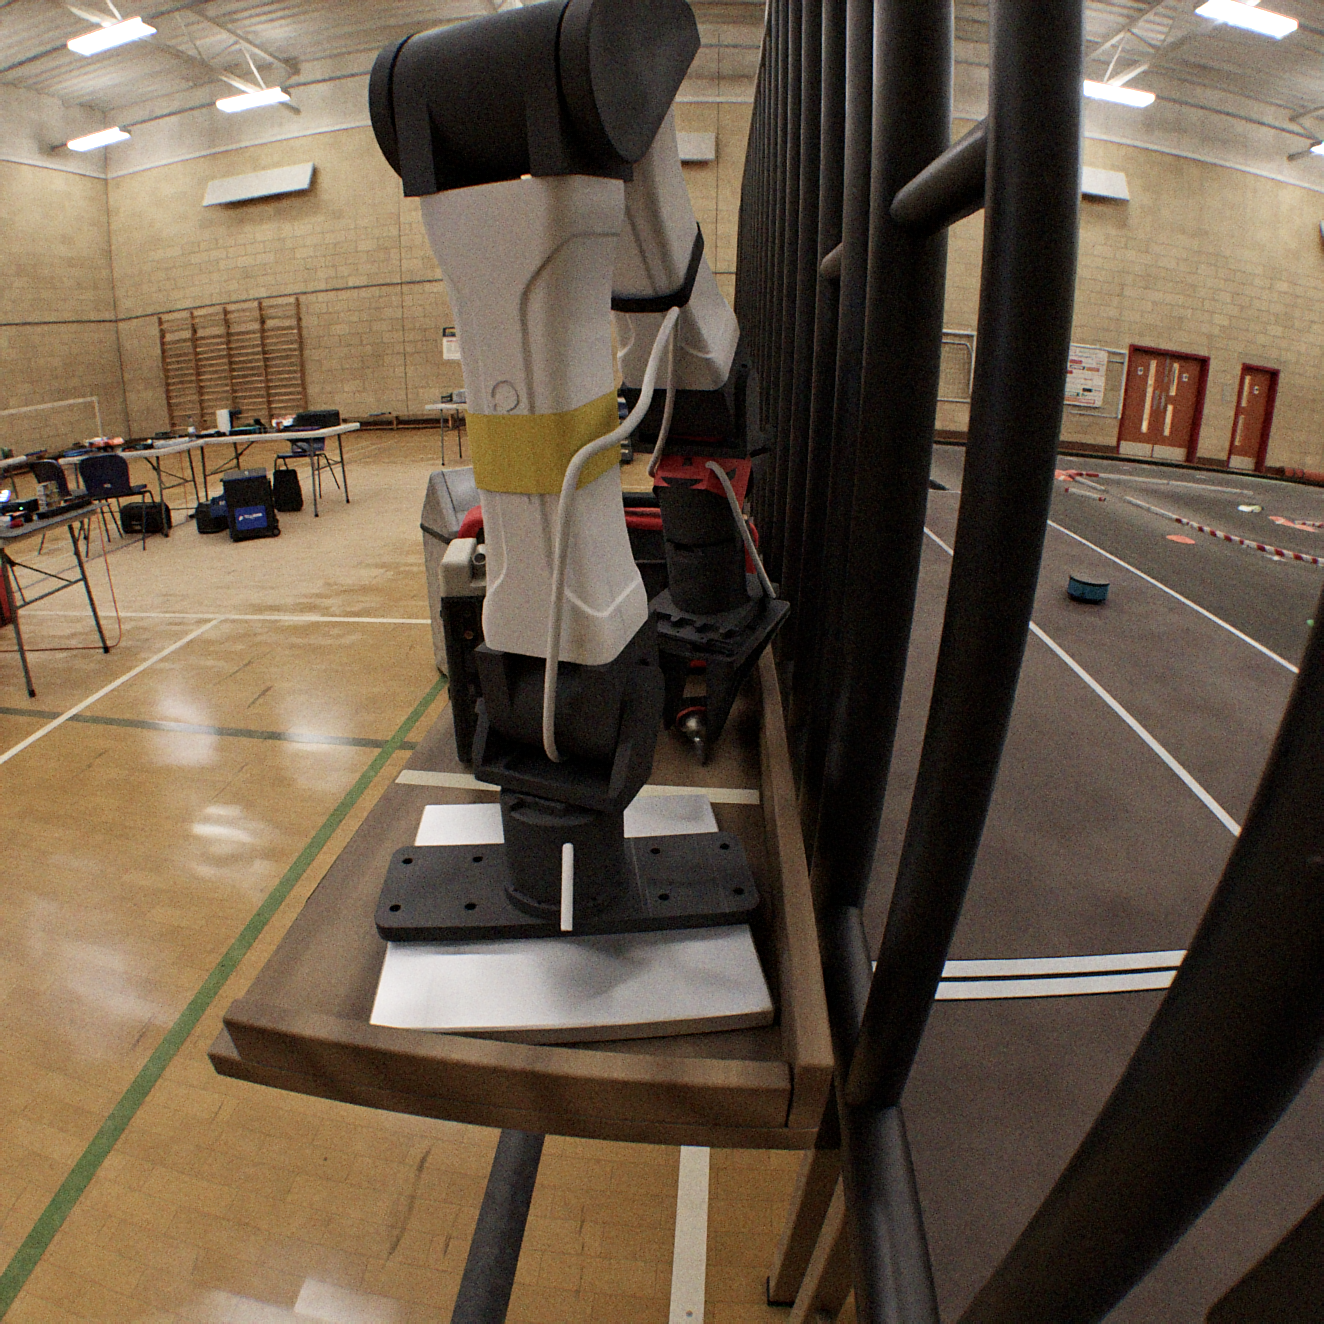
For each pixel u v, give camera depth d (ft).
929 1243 1.154
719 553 1.679
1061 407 0.652
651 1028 1.048
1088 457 38.607
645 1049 1.040
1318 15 21.584
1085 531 19.523
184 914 5.421
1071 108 0.527
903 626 1.249
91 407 42.516
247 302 42.807
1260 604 13.669
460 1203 3.463
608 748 1.120
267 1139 3.690
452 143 0.754
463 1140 3.839
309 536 17.779
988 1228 1.167
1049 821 2.447
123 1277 2.742
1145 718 3.171
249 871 6.007
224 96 37.436
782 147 2.843
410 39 0.719
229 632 11.482
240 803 6.971
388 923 1.167
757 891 1.266
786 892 1.162
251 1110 3.858
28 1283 2.557
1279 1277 0.184
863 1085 1.021
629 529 2.105
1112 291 38.629
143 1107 3.738
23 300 35.121
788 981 1.019
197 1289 2.782
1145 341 39.517
